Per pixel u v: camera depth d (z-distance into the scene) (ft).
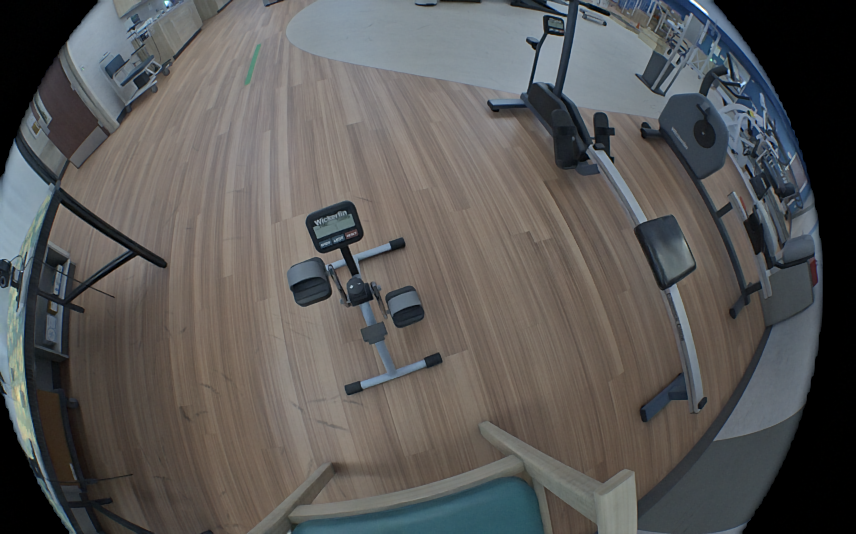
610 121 4.308
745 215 2.379
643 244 2.349
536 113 3.867
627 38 7.660
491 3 6.908
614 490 0.596
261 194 3.672
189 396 2.756
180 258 3.388
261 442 2.622
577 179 3.702
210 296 3.188
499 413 2.722
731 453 1.269
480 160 3.777
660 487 2.037
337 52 5.079
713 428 2.147
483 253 3.304
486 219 3.453
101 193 4.199
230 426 2.665
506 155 3.819
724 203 3.800
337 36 5.482
